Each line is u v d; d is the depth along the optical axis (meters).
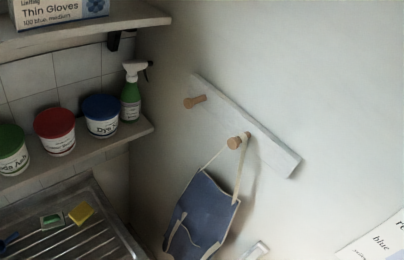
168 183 0.918
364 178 0.363
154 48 0.687
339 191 0.408
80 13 0.430
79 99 0.725
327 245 0.462
